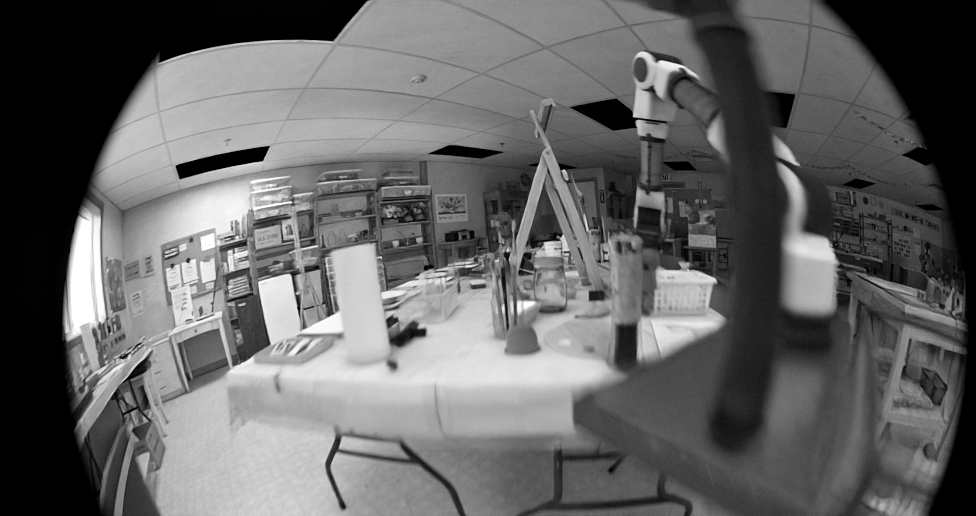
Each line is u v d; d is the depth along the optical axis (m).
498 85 2.280
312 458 1.474
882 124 0.892
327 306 3.841
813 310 0.288
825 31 0.439
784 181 0.131
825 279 0.273
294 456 1.472
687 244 7.077
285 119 1.874
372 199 4.365
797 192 0.262
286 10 0.624
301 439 1.641
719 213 6.323
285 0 0.545
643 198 0.708
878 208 3.287
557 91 2.465
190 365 2.534
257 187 2.734
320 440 1.647
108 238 1.018
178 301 2.308
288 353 0.870
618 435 0.231
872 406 0.109
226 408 1.945
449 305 1.330
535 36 1.478
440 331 0.986
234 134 1.654
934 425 0.435
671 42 1.346
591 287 1.472
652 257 0.707
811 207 0.256
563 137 4.161
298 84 1.421
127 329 1.595
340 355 0.843
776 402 0.209
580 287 1.490
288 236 3.300
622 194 6.983
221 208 2.616
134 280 1.709
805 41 0.671
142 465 0.797
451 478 1.379
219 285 2.794
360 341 0.748
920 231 2.341
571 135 4.054
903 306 0.612
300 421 1.842
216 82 0.845
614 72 1.979
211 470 1.193
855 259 2.881
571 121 3.408
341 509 1.140
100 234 0.806
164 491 0.860
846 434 0.188
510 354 0.763
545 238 7.159
